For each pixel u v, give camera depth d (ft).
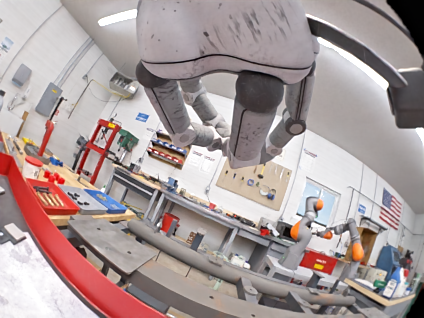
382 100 2.776
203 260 2.134
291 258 3.835
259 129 0.205
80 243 1.443
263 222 7.240
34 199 0.704
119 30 6.571
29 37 3.405
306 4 2.109
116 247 1.320
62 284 0.486
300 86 0.238
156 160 10.252
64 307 0.367
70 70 7.633
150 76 0.219
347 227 4.219
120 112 11.745
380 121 3.653
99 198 3.101
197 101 0.434
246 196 8.757
